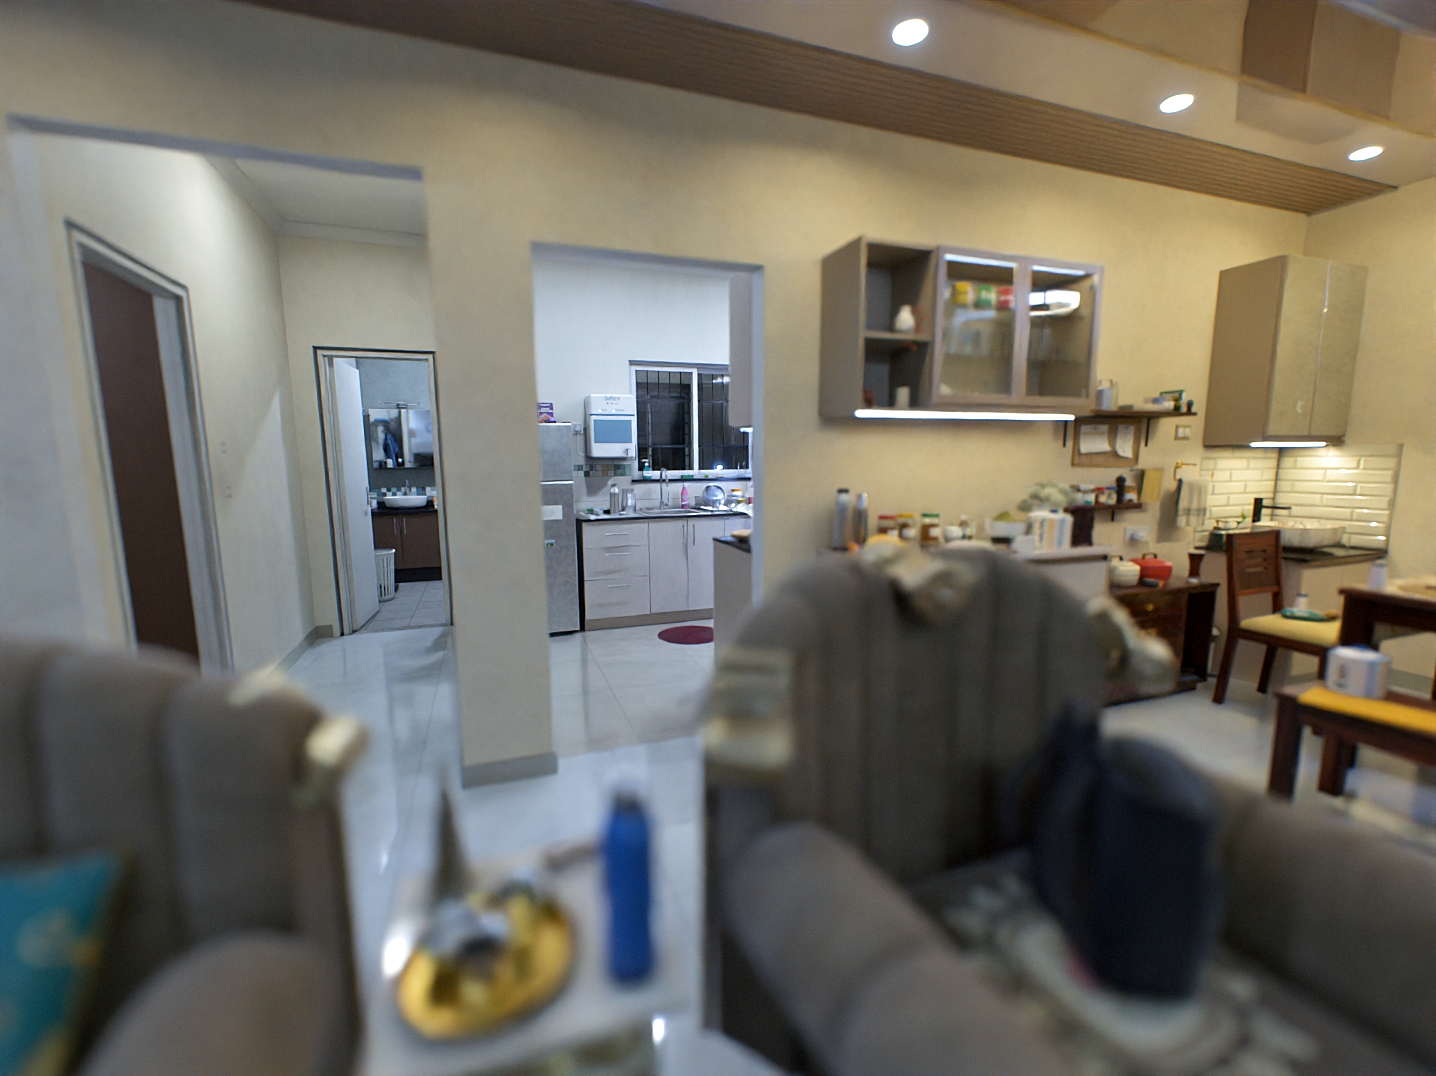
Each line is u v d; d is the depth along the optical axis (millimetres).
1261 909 1021
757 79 2317
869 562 1245
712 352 5289
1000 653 1348
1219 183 3258
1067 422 3275
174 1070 624
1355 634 2480
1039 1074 614
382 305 4422
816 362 2736
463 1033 790
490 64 2163
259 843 859
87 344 2088
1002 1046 643
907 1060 663
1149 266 3327
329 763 904
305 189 3643
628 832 841
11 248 1812
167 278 2707
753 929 930
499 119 2195
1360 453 3529
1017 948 1018
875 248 2508
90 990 835
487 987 827
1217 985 948
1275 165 3055
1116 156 2952
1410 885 902
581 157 2302
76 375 2019
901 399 2639
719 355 5314
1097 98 2469
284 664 3796
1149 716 3077
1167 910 888
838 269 2557
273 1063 678
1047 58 2217
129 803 824
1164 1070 818
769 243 2591
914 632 1309
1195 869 882
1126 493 3411
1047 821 1107
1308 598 3283
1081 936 989
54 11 1778
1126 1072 815
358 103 2049
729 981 1156
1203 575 3699
